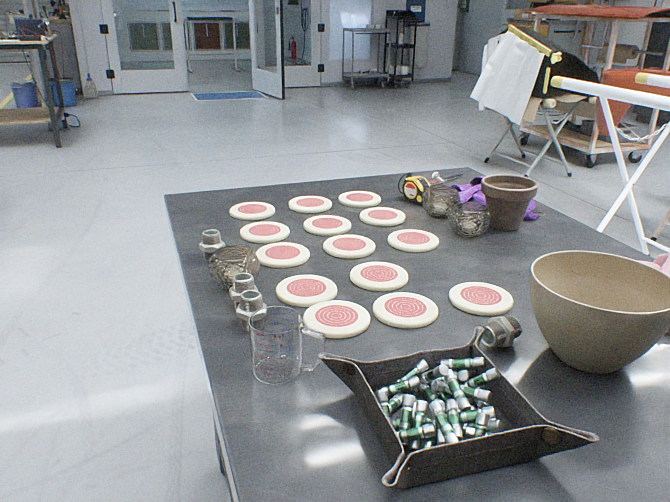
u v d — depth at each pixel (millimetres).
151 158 4675
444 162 4658
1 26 10583
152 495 1541
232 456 620
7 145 5015
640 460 621
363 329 847
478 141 5345
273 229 1193
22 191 3868
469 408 650
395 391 698
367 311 907
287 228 1199
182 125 5856
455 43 10269
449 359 720
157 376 2018
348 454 624
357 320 862
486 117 6411
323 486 583
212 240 1050
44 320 2354
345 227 1208
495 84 4087
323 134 5548
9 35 4999
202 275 1017
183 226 1229
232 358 786
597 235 1207
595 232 1222
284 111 6618
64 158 4645
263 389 725
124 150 4903
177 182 4090
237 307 900
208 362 777
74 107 6699
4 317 2373
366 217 1263
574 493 579
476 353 729
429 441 611
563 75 4287
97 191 3886
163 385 1972
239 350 804
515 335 806
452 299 928
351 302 913
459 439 598
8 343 2198
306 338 834
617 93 2350
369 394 649
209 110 6624
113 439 1732
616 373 764
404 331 854
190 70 9718
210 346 812
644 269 795
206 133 5533
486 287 965
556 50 3771
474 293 945
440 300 942
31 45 4602
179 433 1758
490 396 659
